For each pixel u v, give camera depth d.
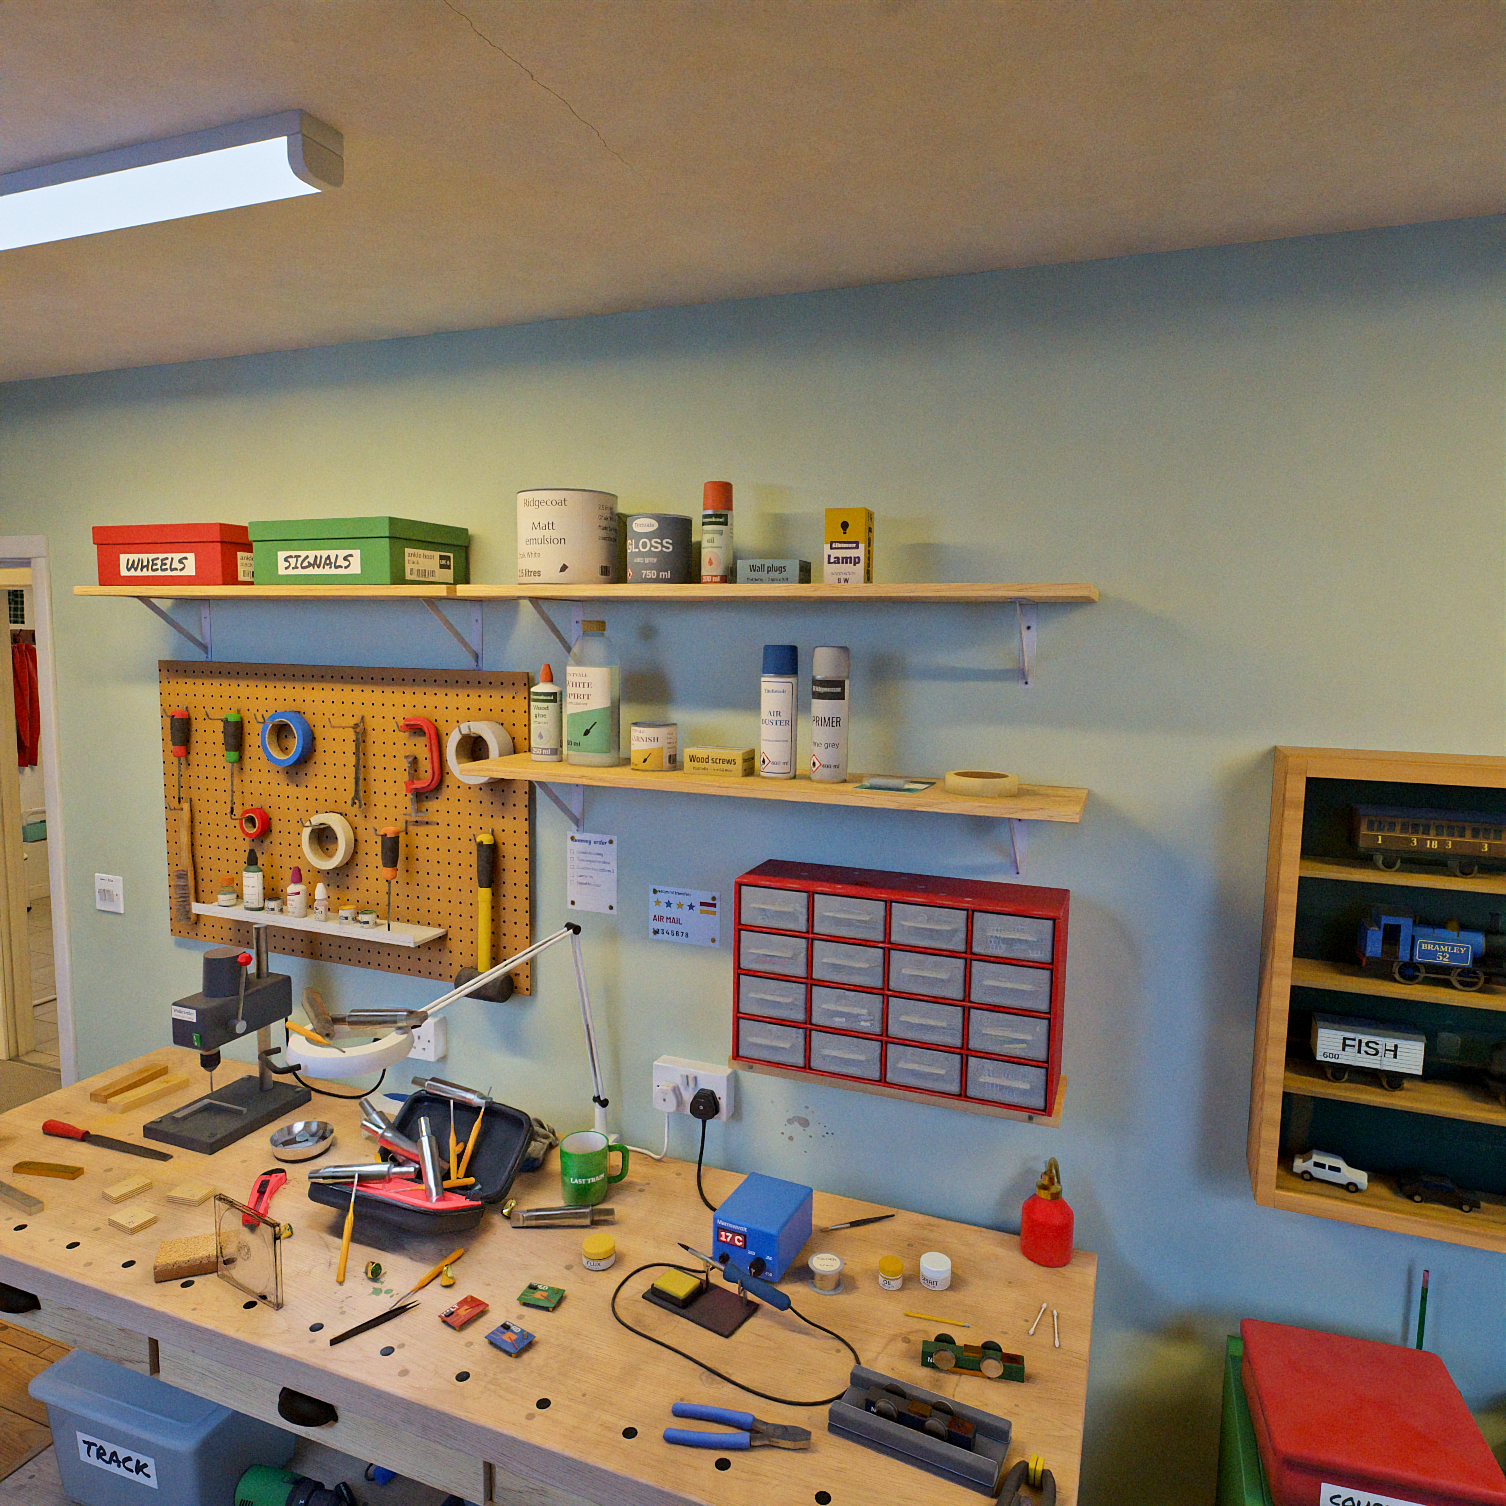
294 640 2.106
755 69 0.999
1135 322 1.473
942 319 1.572
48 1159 1.804
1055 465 1.531
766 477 1.700
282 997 2.011
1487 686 1.358
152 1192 1.705
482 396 1.886
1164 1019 1.548
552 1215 1.616
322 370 2.015
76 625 2.339
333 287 1.660
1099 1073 1.591
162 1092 2.046
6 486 2.382
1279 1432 1.238
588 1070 1.939
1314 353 1.396
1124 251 1.453
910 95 1.043
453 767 1.890
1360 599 1.403
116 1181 1.737
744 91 1.040
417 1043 2.036
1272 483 1.429
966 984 1.496
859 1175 1.755
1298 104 1.048
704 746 1.686
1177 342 1.456
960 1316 1.426
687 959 1.839
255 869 2.102
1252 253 1.412
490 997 1.911
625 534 1.805
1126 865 1.547
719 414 1.720
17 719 6.558
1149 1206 1.582
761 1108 1.812
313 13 0.919
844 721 1.561
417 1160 1.710
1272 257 1.403
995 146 1.148
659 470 1.769
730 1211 1.525
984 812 1.401
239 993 1.889
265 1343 1.350
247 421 2.097
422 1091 1.817
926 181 1.239
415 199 1.315
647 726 1.650
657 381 1.755
